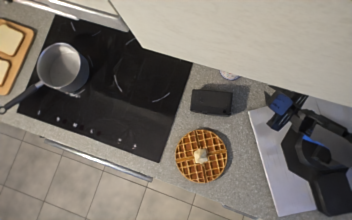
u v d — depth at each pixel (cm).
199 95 111.6
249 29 38.6
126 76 121.3
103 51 124.4
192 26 43.6
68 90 120.9
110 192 208.2
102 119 120.0
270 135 109.1
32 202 215.1
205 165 110.8
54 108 123.7
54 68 125.9
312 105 108.6
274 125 92.0
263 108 110.9
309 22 32.6
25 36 129.4
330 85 47.8
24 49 128.5
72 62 125.1
